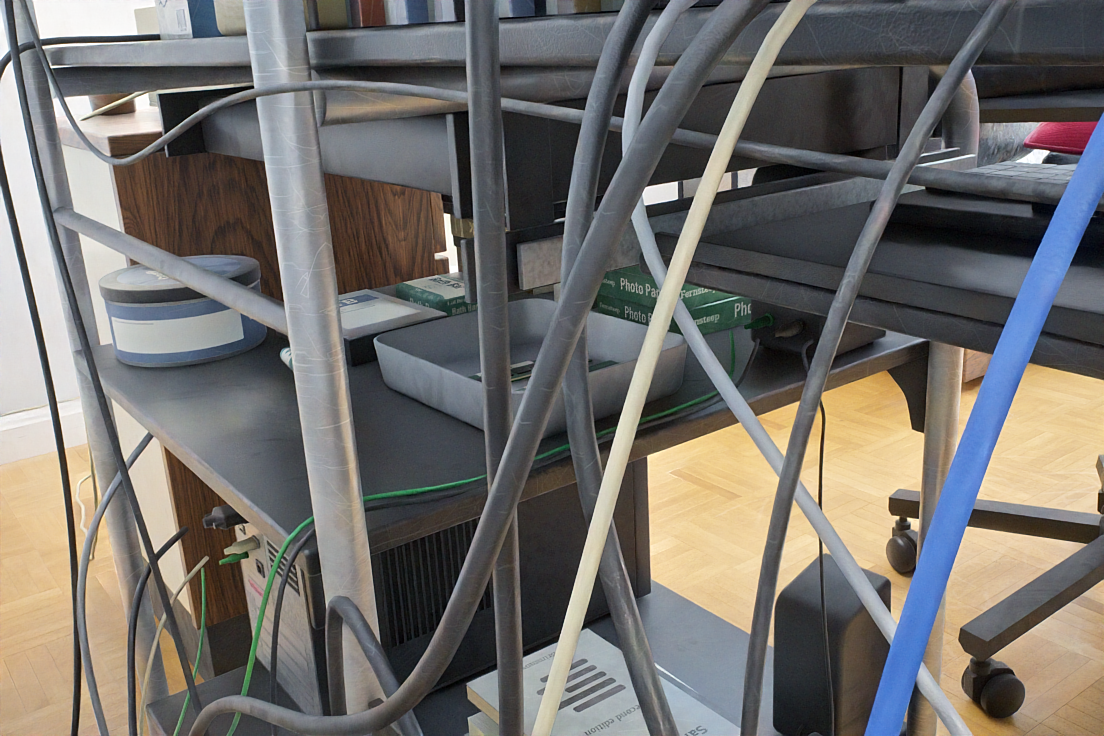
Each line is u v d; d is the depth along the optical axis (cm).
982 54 23.2
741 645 115.8
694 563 150.9
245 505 65.0
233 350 94.3
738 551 153.5
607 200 22.7
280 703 110.3
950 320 45.6
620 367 73.7
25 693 129.3
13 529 173.8
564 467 67.7
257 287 97.0
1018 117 94.5
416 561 104.6
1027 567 144.9
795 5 23.3
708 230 64.7
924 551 15.5
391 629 104.7
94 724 122.6
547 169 57.8
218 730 106.6
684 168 68.2
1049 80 91.1
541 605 115.8
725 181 231.6
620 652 99.2
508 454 24.6
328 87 40.4
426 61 42.1
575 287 23.1
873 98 77.7
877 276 48.2
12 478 194.5
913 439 189.1
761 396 77.7
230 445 73.9
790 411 205.5
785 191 68.4
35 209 196.1
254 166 113.8
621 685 94.3
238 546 104.9
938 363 87.3
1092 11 21.1
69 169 123.4
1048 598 116.1
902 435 191.1
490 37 22.6
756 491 172.3
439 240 129.7
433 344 87.1
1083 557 122.0
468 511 63.8
